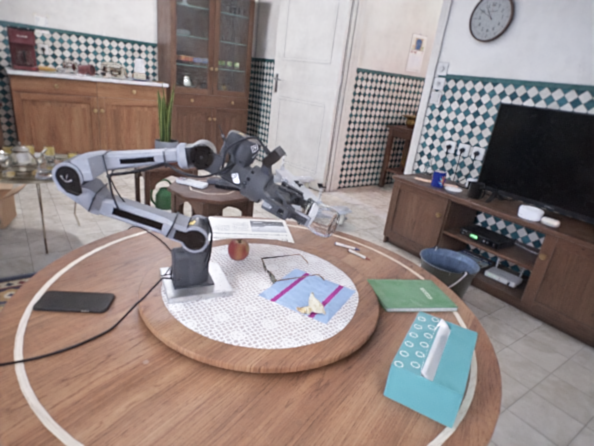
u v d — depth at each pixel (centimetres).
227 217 149.6
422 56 425.6
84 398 65.1
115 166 81.8
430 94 293.7
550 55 228.0
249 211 213.3
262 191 83.1
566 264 196.7
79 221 265.9
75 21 367.6
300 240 137.1
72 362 72.2
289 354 76.5
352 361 81.2
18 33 317.0
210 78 418.8
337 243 136.7
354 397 72.1
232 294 93.5
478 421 70.3
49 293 89.6
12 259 210.5
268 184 84.8
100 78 353.0
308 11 372.3
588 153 197.2
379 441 63.9
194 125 427.2
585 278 190.9
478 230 244.6
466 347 77.9
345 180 426.1
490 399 75.8
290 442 61.8
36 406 62.7
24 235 237.8
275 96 425.3
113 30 387.5
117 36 391.2
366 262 126.6
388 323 95.7
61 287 93.9
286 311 90.1
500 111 229.0
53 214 271.8
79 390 66.5
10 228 244.3
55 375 68.9
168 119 245.7
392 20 383.7
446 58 279.9
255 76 487.8
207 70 414.6
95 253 111.4
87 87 350.9
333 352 78.6
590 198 198.9
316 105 384.7
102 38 384.0
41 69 355.3
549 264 203.0
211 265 103.3
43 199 295.5
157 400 66.4
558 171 208.8
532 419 147.4
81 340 77.8
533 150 217.4
